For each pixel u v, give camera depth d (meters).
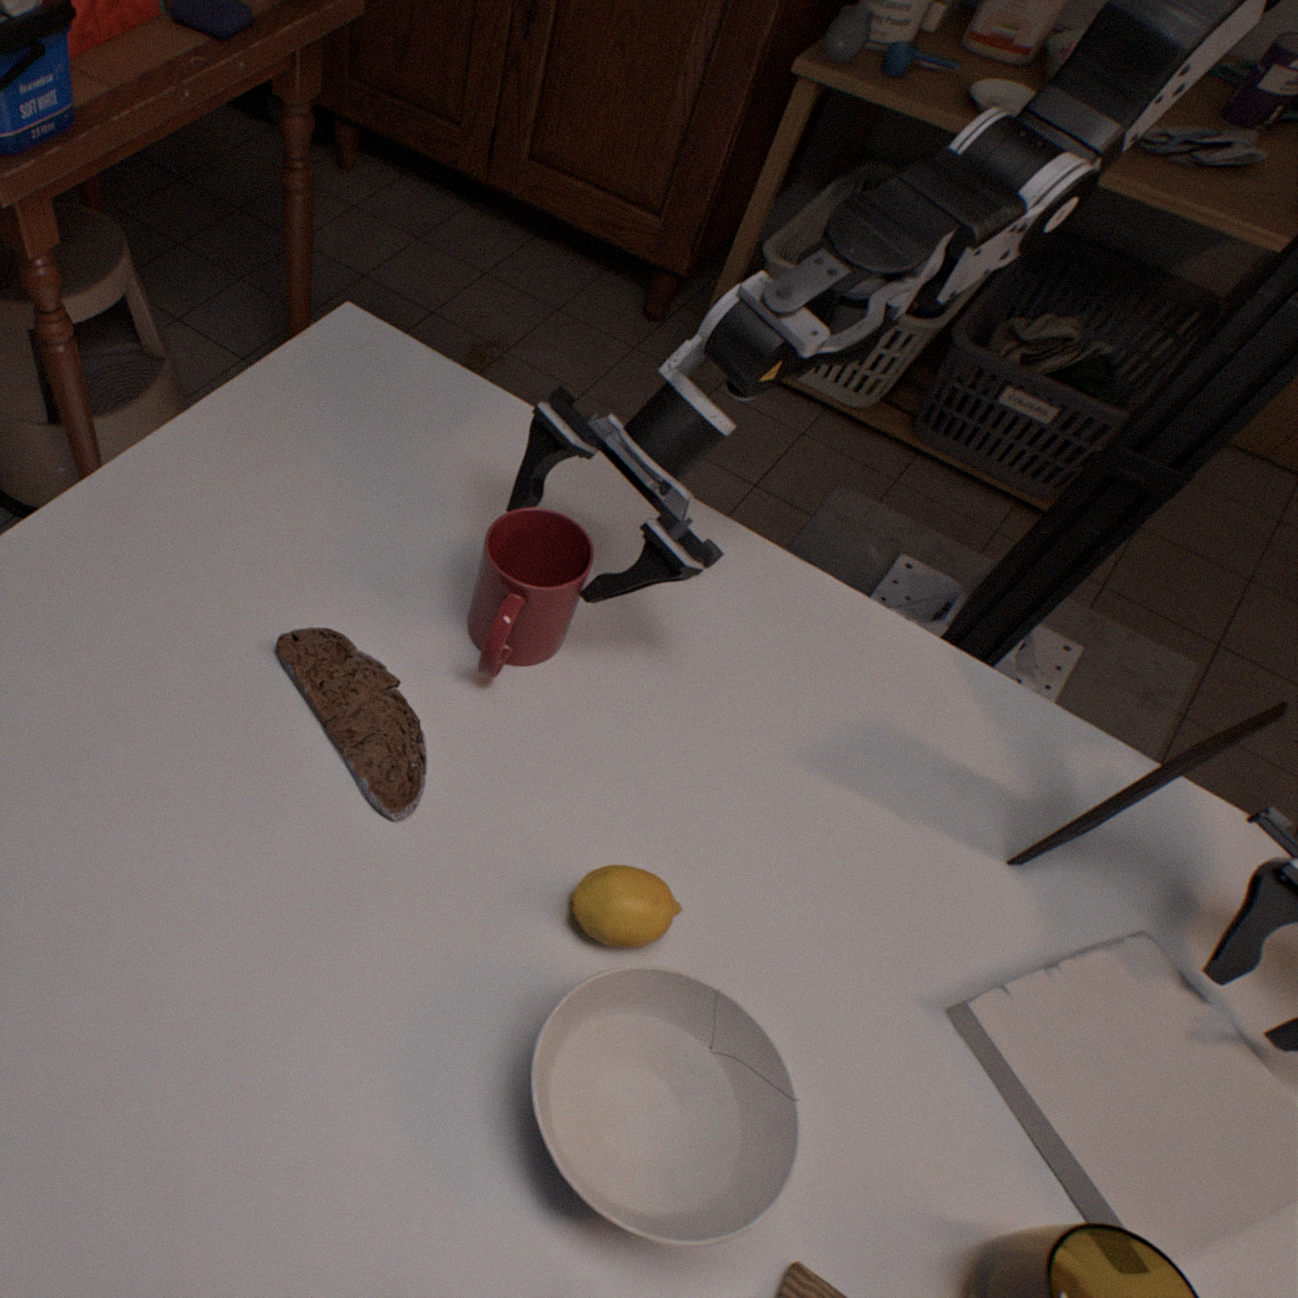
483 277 2.269
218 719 0.747
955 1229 0.569
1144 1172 0.563
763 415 2.032
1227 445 2.004
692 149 1.845
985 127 0.646
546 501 0.873
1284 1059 0.623
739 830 0.703
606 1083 0.600
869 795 0.720
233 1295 0.547
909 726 0.753
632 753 0.736
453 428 0.922
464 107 2.106
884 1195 0.578
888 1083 0.612
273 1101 0.601
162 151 2.535
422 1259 0.557
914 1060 0.620
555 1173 0.582
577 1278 0.553
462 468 0.894
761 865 0.689
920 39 1.646
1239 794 1.571
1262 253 1.776
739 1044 0.577
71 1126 0.592
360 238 2.344
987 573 1.048
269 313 2.187
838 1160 0.588
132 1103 0.600
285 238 1.684
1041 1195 0.579
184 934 0.657
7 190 1.132
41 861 0.683
